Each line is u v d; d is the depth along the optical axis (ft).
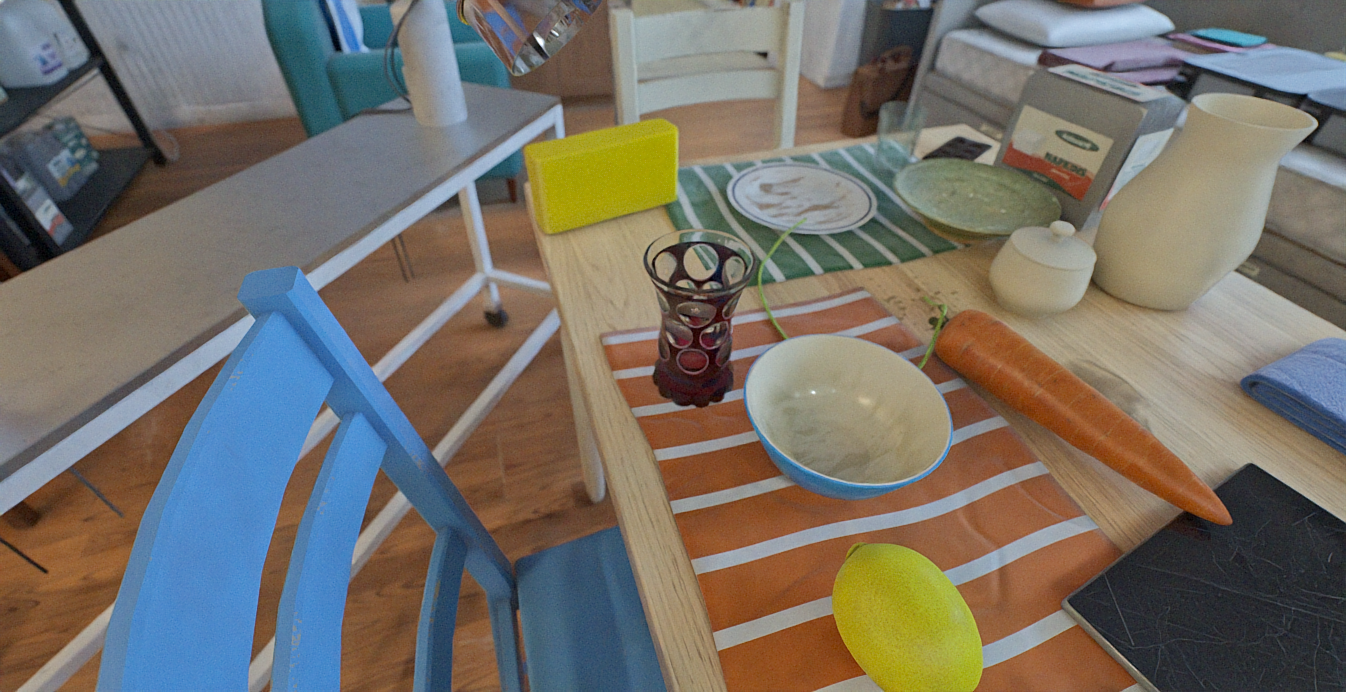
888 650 1.040
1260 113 1.890
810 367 1.657
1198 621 1.232
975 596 1.302
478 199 7.844
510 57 1.168
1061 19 7.104
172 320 2.199
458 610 3.720
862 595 1.104
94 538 4.067
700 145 9.277
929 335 1.990
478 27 1.167
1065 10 7.201
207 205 2.865
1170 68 6.490
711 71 12.119
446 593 1.841
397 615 3.692
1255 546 1.370
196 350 2.158
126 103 7.894
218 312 2.238
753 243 2.406
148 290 2.338
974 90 7.865
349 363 1.449
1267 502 1.464
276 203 2.888
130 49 8.796
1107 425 1.506
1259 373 1.769
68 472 4.478
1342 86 5.331
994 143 3.239
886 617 1.060
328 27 6.421
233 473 1.069
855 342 1.626
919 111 8.760
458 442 3.947
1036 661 1.198
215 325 2.192
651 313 2.064
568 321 2.025
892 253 2.357
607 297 2.132
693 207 2.627
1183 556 1.345
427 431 4.821
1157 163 1.976
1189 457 1.609
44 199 6.264
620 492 1.504
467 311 6.024
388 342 5.648
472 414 4.086
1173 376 1.851
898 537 1.410
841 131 9.778
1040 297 1.942
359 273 6.516
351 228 2.716
